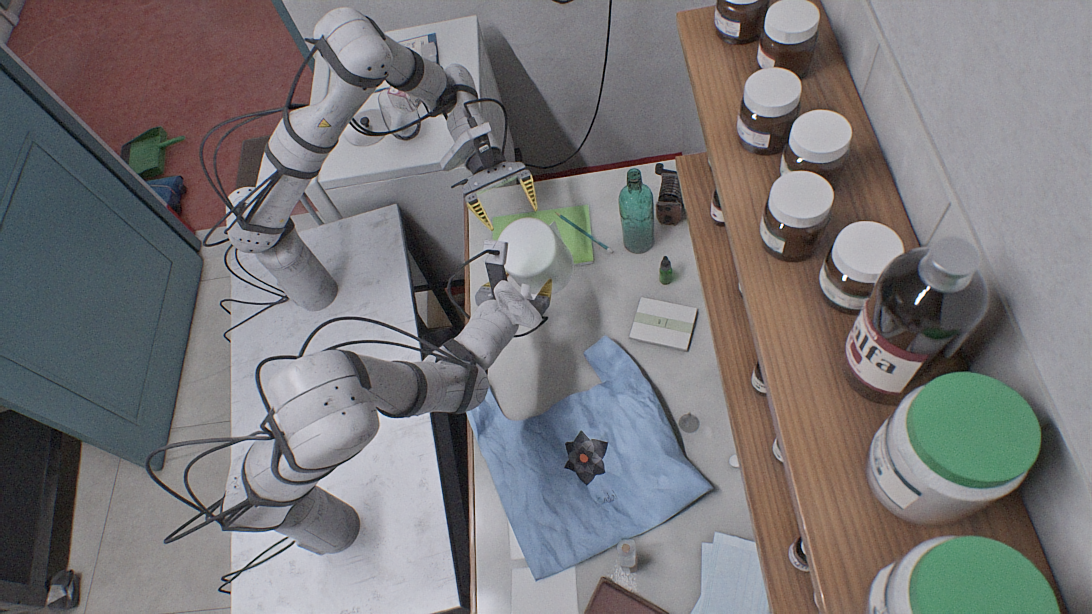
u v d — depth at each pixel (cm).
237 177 294.9
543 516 119.6
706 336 132.1
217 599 210.7
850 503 56.7
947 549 43.7
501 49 198.0
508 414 131.0
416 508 129.8
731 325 95.3
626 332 135.2
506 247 109.8
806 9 74.2
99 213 221.3
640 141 234.3
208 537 220.5
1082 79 42.1
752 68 80.7
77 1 379.2
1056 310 47.6
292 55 327.5
